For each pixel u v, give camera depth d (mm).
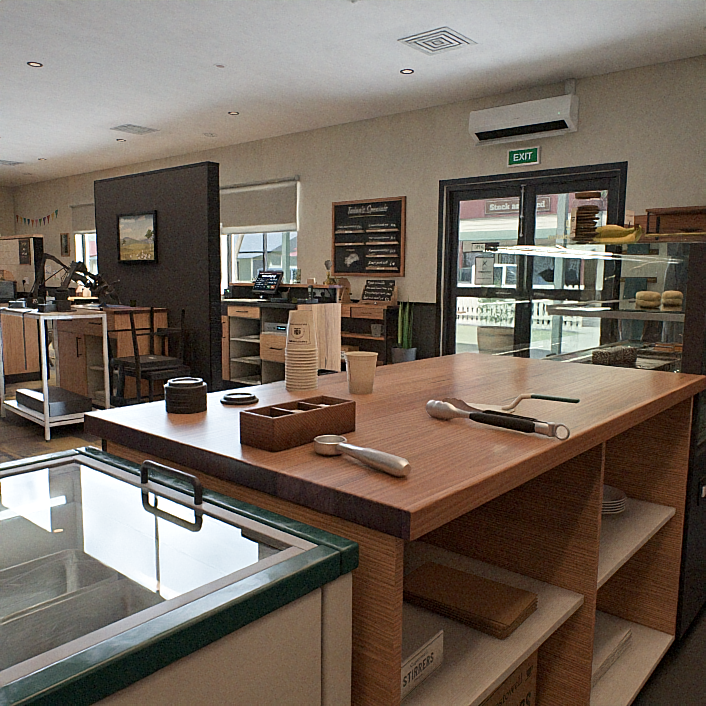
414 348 7181
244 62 5577
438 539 1636
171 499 955
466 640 1220
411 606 1343
